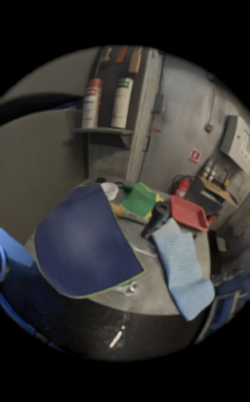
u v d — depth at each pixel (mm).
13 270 499
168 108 616
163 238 265
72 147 406
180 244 263
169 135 837
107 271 205
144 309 138
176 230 289
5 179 154
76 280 172
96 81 146
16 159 172
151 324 413
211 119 443
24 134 154
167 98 526
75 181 556
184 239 275
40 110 283
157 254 249
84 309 518
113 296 164
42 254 192
